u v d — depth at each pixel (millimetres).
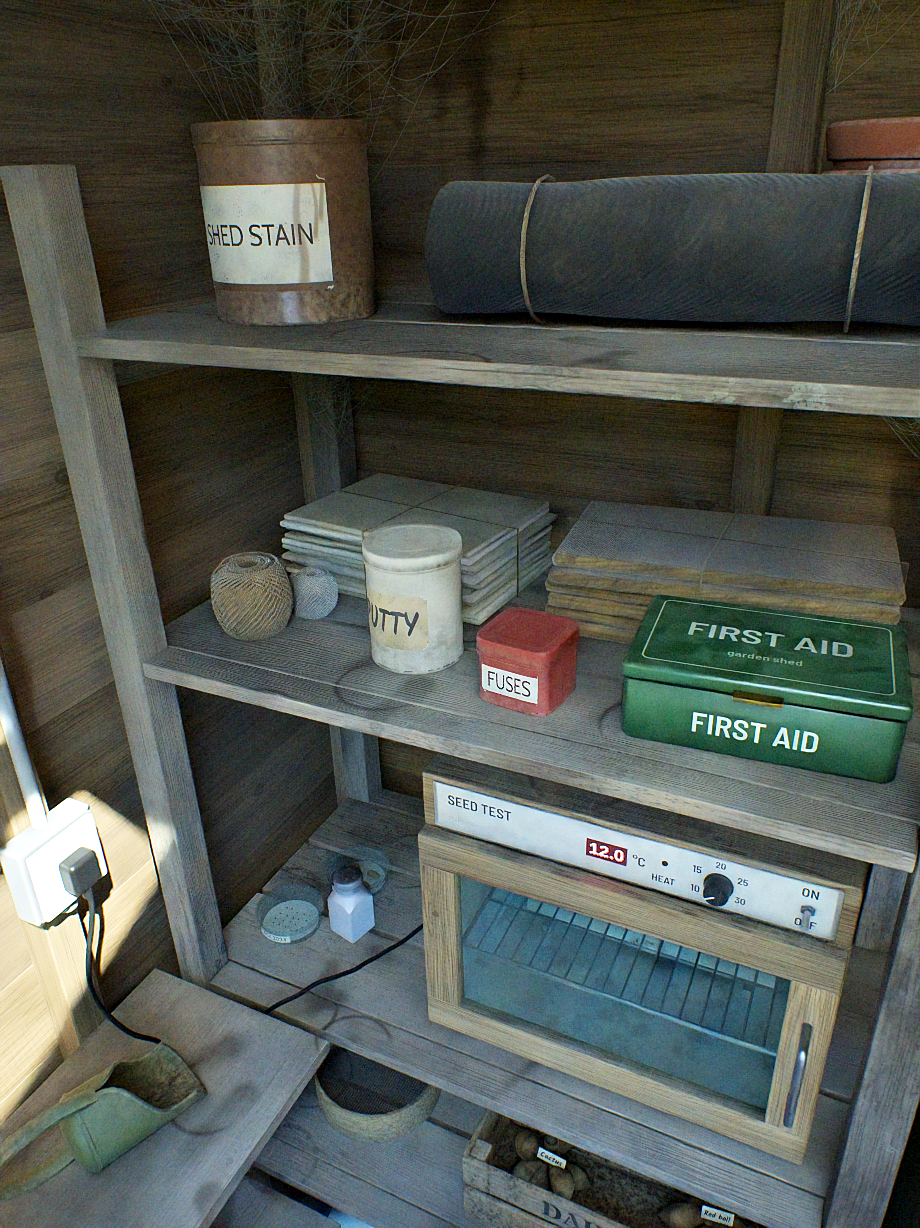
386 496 1171
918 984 712
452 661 945
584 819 894
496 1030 1057
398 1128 1350
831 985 822
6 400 894
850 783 750
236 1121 985
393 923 1267
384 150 1153
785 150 926
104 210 961
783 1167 944
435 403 1270
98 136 938
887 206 640
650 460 1169
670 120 999
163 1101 1004
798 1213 903
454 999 1067
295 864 1382
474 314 885
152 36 979
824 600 875
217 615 1005
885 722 721
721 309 712
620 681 919
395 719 856
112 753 1108
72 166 790
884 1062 758
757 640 812
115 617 955
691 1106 967
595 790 774
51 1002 1067
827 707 732
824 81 903
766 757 773
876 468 1055
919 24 873
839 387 561
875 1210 832
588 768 778
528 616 891
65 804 982
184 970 1192
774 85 944
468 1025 1076
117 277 992
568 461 1219
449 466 1302
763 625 839
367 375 704
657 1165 950
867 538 971
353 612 1070
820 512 1103
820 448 1073
